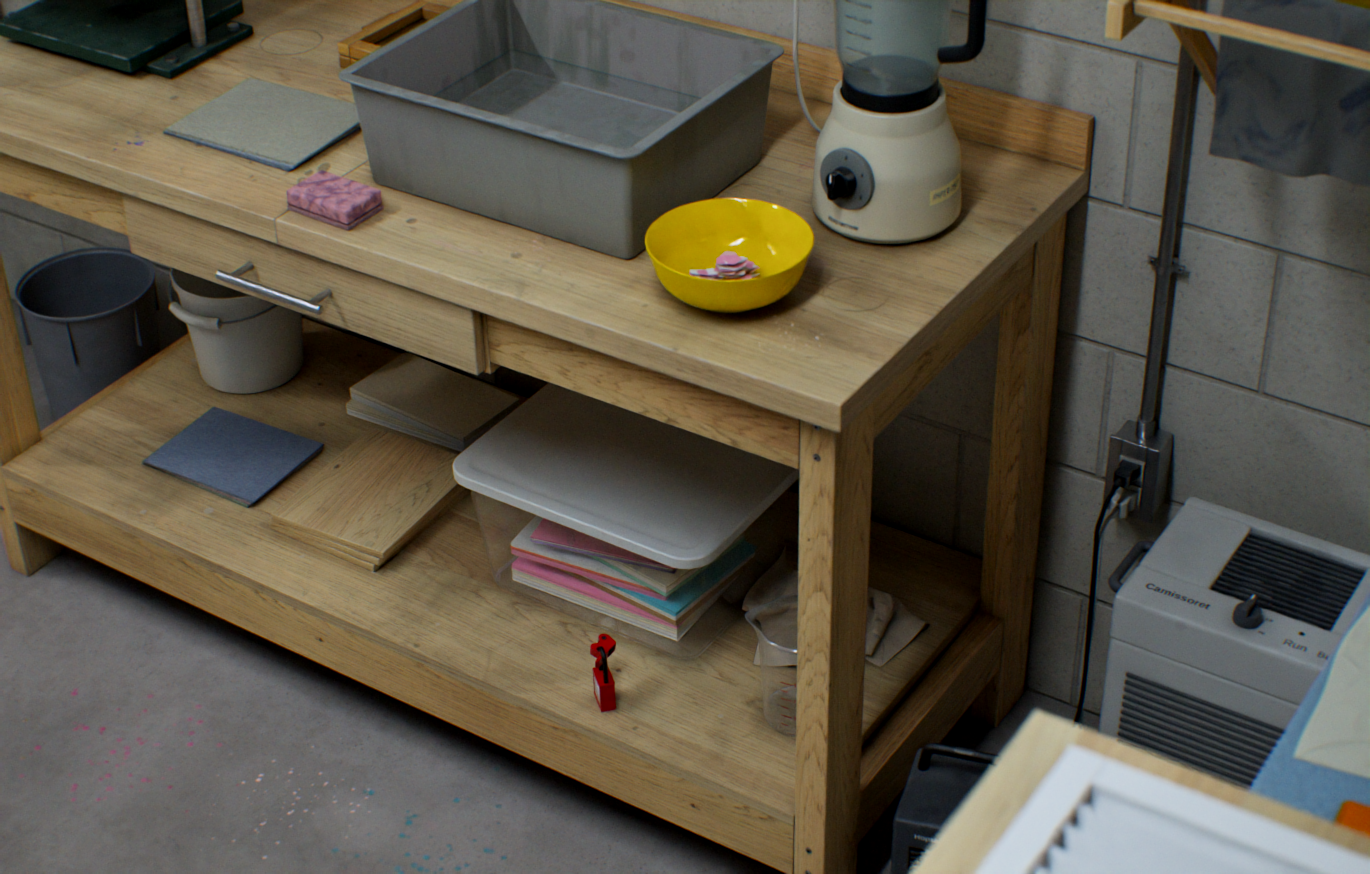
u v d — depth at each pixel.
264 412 3.410
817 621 2.459
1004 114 2.660
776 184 2.626
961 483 3.032
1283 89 2.140
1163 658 2.563
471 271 2.473
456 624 2.972
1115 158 2.628
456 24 2.712
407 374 3.414
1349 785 1.730
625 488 2.877
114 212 2.815
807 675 2.513
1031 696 3.148
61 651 3.282
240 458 3.288
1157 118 2.567
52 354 3.626
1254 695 2.510
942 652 3.219
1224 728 2.558
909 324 2.357
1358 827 1.682
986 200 2.582
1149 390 2.736
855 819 2.716
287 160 2.688
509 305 2.434
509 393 3.436
